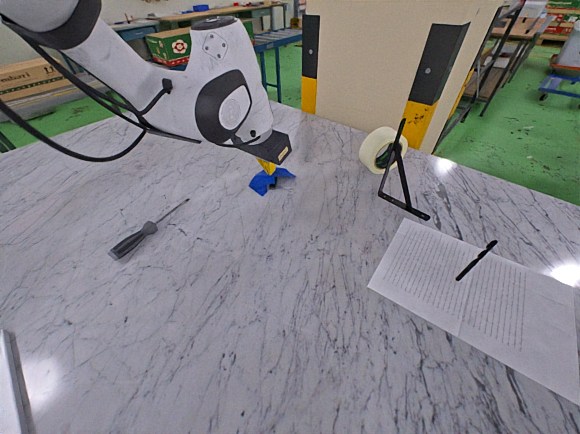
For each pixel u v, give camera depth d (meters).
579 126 2.521
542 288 0.410
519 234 0.493
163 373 0.343
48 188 0.664
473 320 0.378
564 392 0.310
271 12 5.704
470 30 0.652
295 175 0.662
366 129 0.895
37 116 3.181
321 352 0.355
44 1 0.172
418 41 0.644
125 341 0.375
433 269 0.444
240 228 0.533
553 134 2.422
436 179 0.628
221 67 0.323
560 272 0.430
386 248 0.481
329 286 0.428
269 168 0.568
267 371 0.341
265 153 0.492
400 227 0.518
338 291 0.421
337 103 0.915
